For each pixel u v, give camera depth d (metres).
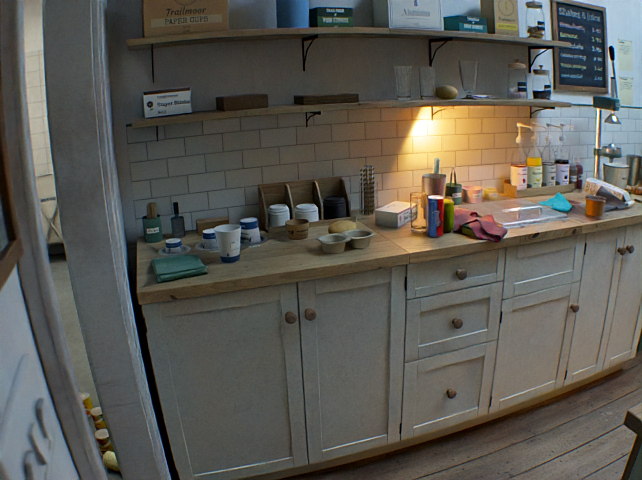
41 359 0.455
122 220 1.998
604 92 2.606
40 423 0.372
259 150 2.148
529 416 2.259
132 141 1.982
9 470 0.277
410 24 1.997
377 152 2.305
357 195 2.332
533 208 2.078
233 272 1.673
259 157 2.156
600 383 2.428
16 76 0.382
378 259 1.749
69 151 1.282
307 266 1.698
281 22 1.884
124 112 1.947
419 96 2.300
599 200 2.085
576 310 2.105
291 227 1.949
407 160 2.359
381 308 1.833
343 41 2.130
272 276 1.653
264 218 2.121
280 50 2.065
